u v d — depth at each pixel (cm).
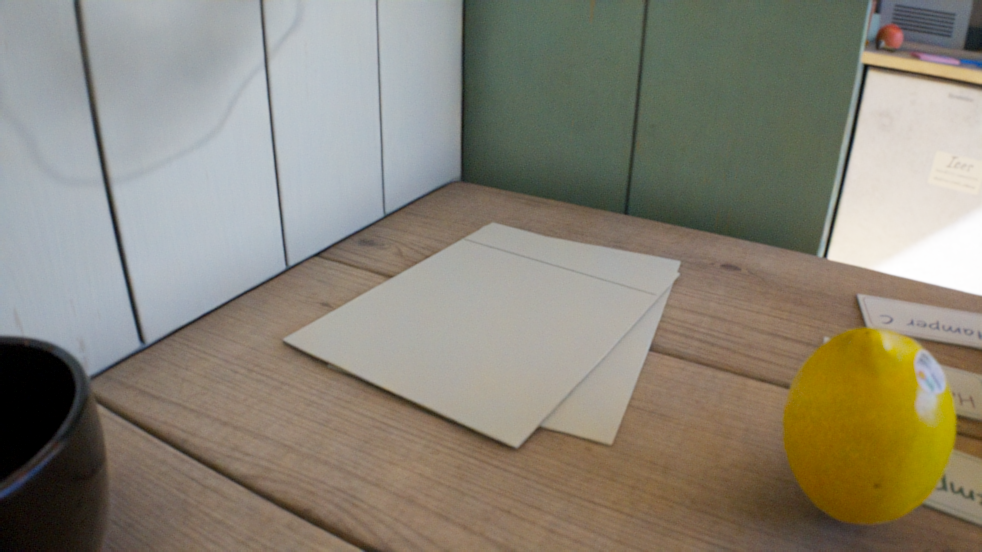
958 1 190.7
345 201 48.6
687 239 51.2
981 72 162.3
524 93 58.1
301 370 34.7
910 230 190.5
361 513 26.0
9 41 25.5
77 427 18.9
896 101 179.5
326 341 36.6
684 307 41.6
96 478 20.0
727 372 35.8
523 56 56.8
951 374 34.5
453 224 52.8
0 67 25.4
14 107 26.4
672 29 50.0
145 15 31.0
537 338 37.3
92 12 28.4
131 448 28.7
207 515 25.4
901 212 190.0
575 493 27.3
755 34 47.2
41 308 29.7
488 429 30.3
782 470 28.4
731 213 53.3
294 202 43.9
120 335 34.2
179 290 37.0
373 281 43.9
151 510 25.4
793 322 40.1
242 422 30.7
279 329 38.3
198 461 28.8
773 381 34.7
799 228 51.0
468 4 57.3
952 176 178.9
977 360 36.1
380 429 30.7
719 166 52.3
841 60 45.0
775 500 26.8
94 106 30.0
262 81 38.9
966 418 31.2
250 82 38.1
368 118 48.7
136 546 23.7
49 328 30.3
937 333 38.6
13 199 27.4
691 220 55.2
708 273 46.0
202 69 34.9
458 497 27.0
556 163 59.2
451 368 34.6
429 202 57.1
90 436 19.7
